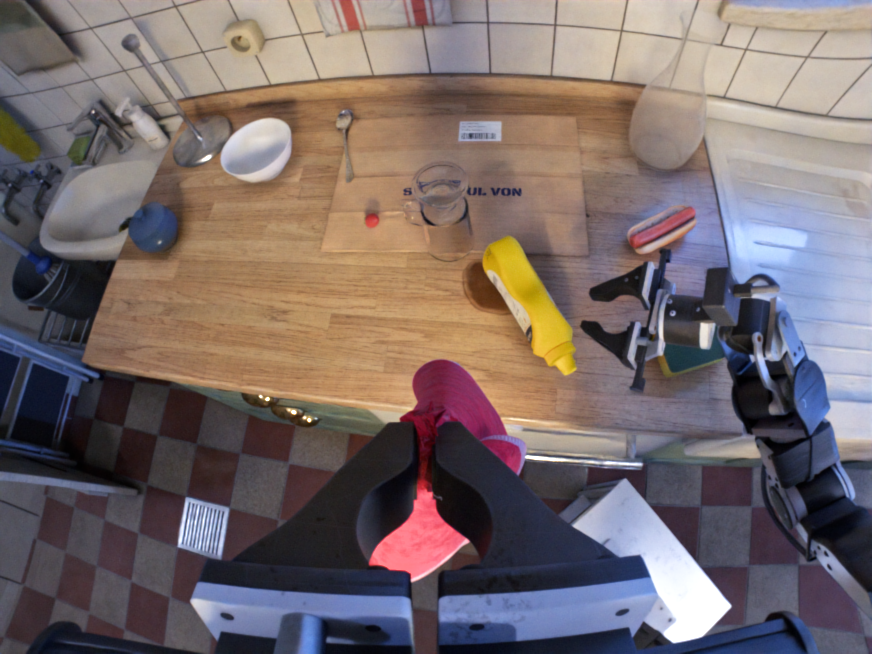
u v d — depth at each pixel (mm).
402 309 670
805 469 385
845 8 486
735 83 654
